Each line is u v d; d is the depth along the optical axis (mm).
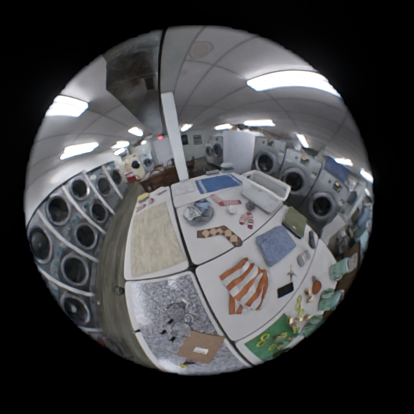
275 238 419
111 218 1976
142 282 313
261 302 148
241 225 610
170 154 4819
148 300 218
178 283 337
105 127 612
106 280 526
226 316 146
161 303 220
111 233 1520
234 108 1113
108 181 2131
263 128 2527
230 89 462
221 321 124
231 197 894
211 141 3179
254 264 332
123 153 3542
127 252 484
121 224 1789
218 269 391
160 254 491
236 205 790
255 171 862
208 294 275
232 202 820
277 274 246
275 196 477
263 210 676
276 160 1144
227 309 182
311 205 607
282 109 472
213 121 2467
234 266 385
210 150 3515
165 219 753
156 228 679
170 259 461
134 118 986
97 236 1106
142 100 430
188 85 406
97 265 686
